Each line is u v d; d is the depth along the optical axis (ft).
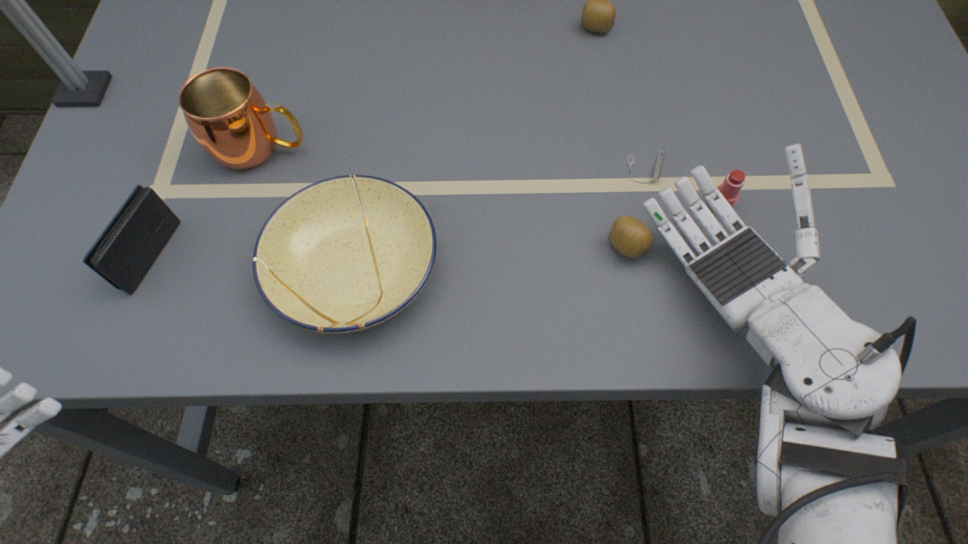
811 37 2.795
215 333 2.100
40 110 5.960
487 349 2.050
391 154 2.493
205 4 2.997
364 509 4.066
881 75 2.663
